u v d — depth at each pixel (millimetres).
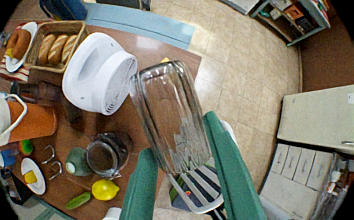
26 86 270
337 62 824
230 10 1386
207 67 1276
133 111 404
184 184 922
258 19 1473
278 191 1003
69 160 295
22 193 491
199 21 1293
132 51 410
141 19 727
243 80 1344
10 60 285
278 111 1430
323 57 1071
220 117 1276
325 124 694
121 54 230
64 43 330
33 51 288
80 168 305
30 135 226
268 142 1381
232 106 1304
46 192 320
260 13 1321
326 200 562
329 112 670
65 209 332
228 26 1358
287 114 1223
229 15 1374
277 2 990
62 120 359
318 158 703
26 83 274
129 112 402
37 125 248
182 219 1168
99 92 208
